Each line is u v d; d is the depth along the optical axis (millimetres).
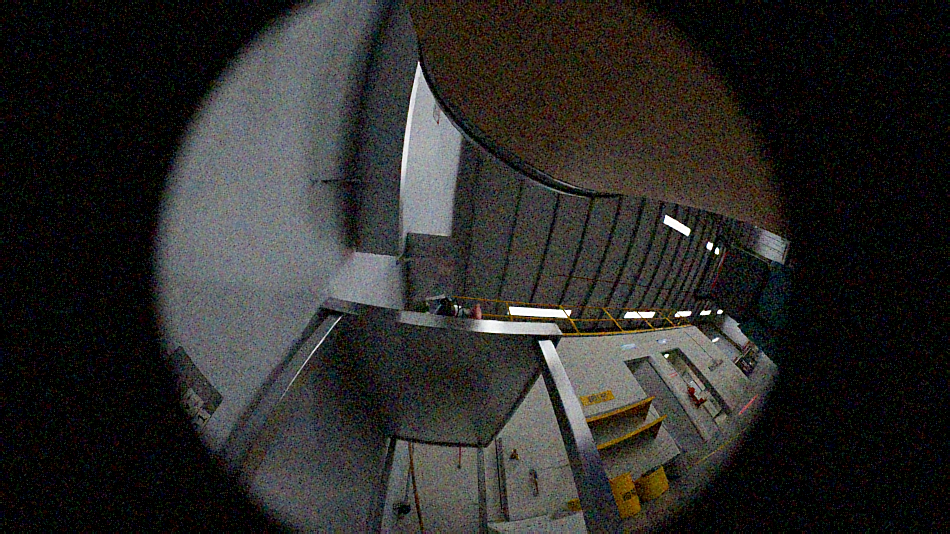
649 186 104
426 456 1200
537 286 7544
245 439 72
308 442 231
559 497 826
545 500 783
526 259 7246
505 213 6489
